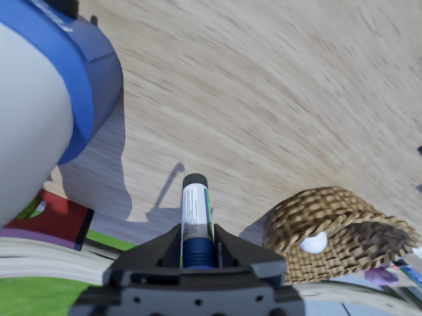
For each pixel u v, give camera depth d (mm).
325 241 232
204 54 127
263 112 158
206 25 115
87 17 103
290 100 152
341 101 153
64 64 70
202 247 128
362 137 180
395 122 170
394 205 276
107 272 61
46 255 283
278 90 146
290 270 269
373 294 790
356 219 155
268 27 116
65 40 69
